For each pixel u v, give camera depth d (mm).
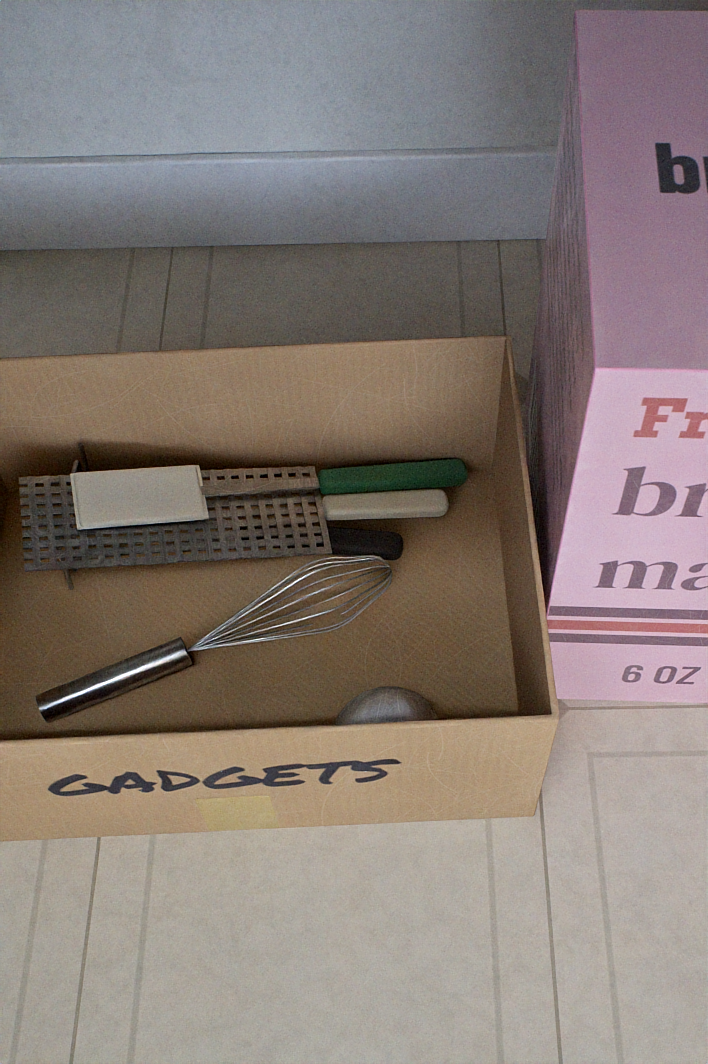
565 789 767
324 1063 683
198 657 813
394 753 656
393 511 847
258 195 981
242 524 821
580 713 794
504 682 798
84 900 736
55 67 888
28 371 773
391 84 903
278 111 923
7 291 1008
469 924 723
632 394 523
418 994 702
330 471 841
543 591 722
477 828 754
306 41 871
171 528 807
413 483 855
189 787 687
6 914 732
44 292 1006
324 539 828
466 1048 686
